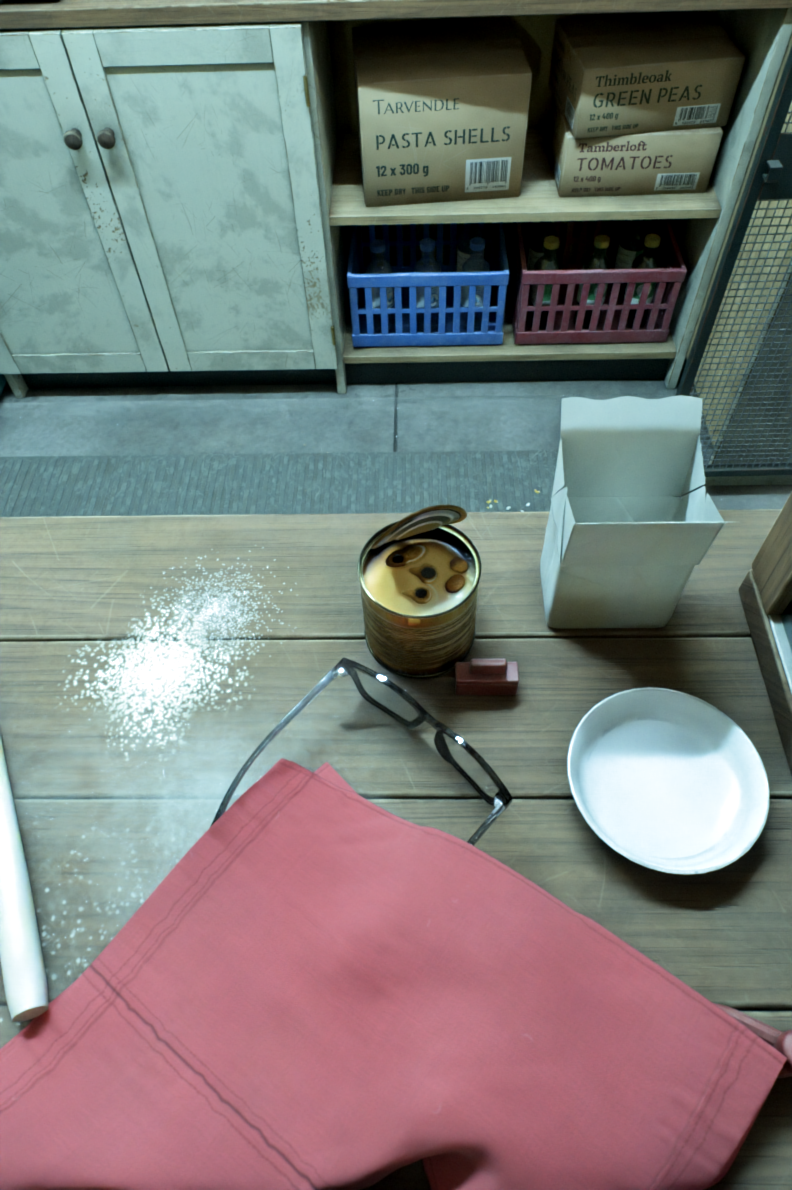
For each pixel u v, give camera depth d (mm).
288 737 537
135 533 643
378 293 1922
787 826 494
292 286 1799
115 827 505
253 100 1482
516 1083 384
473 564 533
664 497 551
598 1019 408
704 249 1767
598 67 1495
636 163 1646
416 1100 387
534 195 1712
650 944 458
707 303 1426
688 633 576
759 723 534
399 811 506
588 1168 374
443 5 1358
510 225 2076
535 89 1811
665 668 559
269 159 1570
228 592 607
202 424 2017
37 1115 406
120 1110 406
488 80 1518
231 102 1486
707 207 1668
